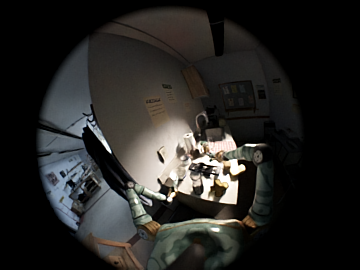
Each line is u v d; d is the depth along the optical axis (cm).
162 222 75.3
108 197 144.8
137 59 35.8
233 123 162.6
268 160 6.2
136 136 45.1
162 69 63.4
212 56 82.5
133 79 38.8
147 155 51.3
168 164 67.9
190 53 80.2
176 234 8.3
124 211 100.5
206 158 67.8
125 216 87.4
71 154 180.7
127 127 40.1
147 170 50.3
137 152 45.3
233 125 165.3
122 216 86.2
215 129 119.1
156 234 9.6
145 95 49.3
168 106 70.8
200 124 146.2
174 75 83.6
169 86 73.0
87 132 22.1
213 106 176.3
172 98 76.5
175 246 5.1
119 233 42.0
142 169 47.2
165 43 44.4
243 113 127.6
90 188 156.5
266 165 6.4
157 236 8.6
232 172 37.6
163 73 65.0
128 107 39.6
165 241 6.6
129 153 40.8
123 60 26.3
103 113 27.2
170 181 60.2
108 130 30.6
